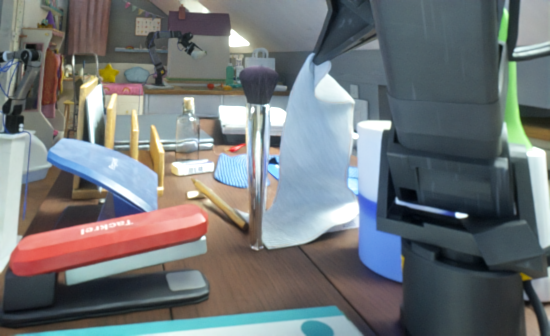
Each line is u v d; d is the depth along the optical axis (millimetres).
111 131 498
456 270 215
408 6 188
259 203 353
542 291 282
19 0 3865
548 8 1318
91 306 257
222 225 402
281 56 3991
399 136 241
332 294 288
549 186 1421
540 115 1948
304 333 239
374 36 381
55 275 257
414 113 222
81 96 482
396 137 258
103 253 263
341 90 403
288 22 3142
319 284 301
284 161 431
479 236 220
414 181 246
